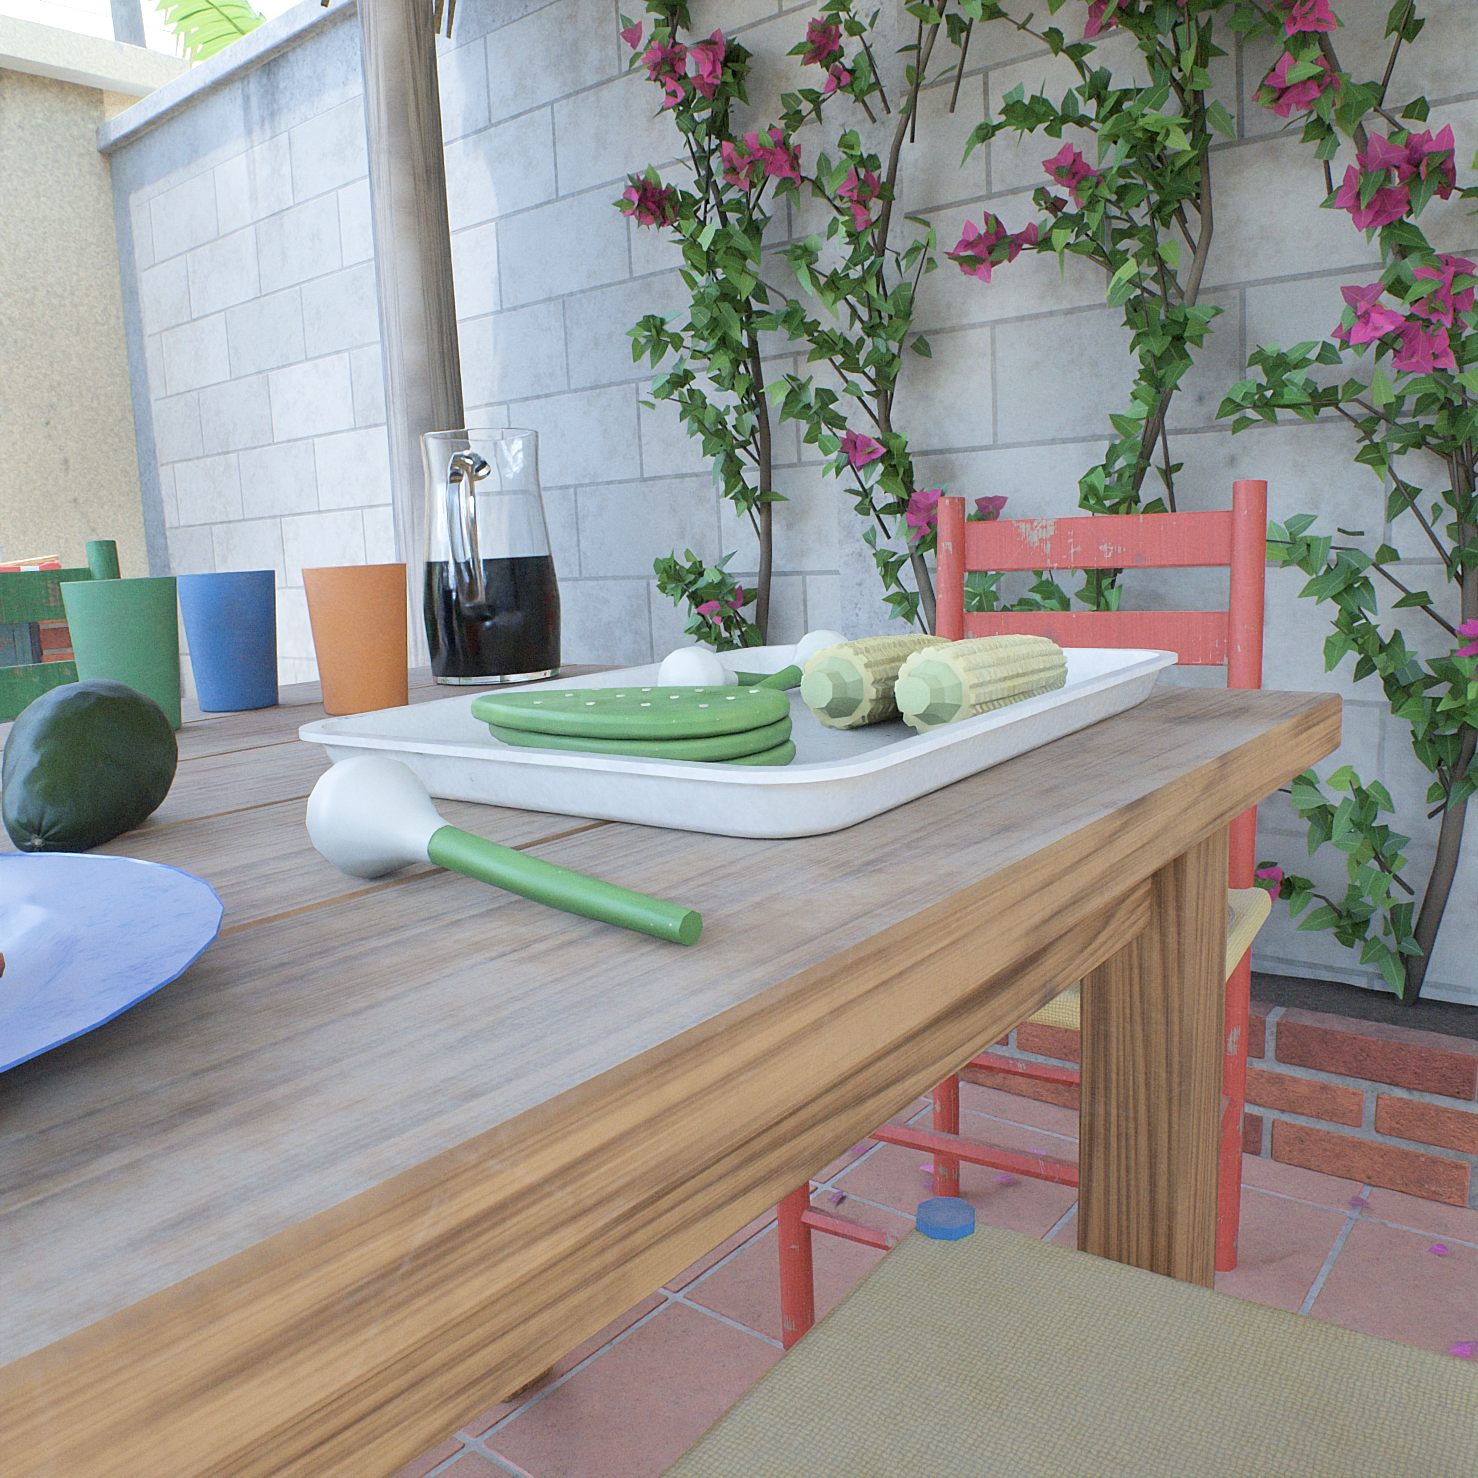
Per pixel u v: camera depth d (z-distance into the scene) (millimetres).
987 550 1468
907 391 2078
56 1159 222
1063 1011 1044
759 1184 418
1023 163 1885
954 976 367
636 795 464
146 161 3573
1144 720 673
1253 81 1654
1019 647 675
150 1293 179
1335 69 1533
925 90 1969
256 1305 191
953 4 1914
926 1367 578
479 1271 227
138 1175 216
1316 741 696
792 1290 1266
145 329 3713
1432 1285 1320
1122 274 1666
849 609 2222
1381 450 1554
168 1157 222
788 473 2261
